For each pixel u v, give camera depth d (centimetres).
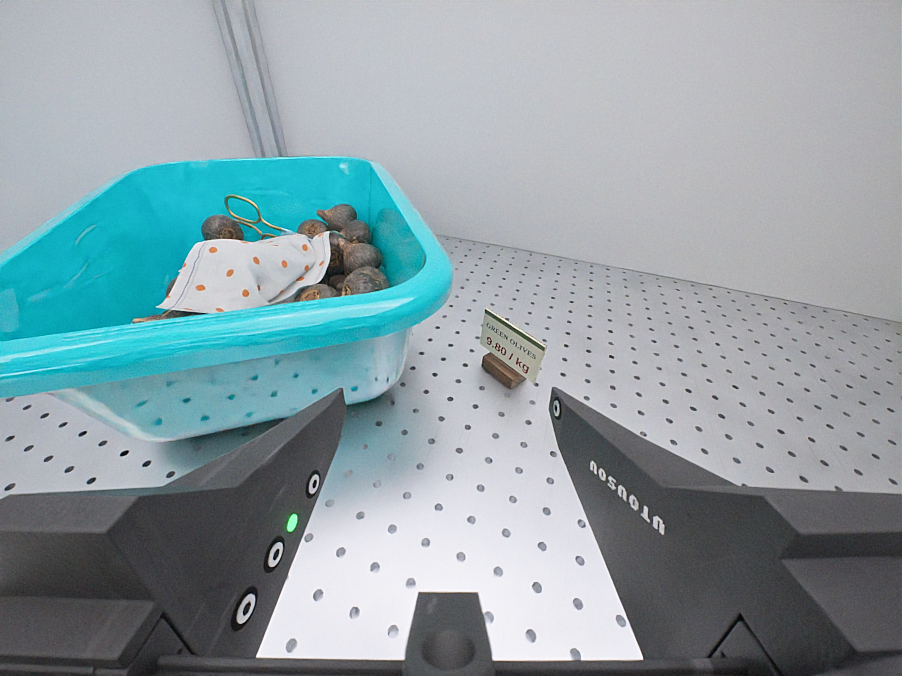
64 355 15.4
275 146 59.3
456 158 53.0
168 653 5.5
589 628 19.5
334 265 39.2
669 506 6.8
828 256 44.5
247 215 46.0
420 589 20.7
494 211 56.1
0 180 33.3
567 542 23.1
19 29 31.8
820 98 36.3
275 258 32.7
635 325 42.9
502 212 55.8
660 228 49.4
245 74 52.0
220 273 30.3
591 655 18.6
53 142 36.2
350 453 27.6
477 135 50.1
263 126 56.3
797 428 31.3
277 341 18.0
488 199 55.3
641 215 49.2
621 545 8.4
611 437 8.8
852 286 45.6
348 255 36.7
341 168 46.3
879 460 28.9
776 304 48.4
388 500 24.8
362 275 30.3
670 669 5.1
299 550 22.0
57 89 35.4
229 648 7.1
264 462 7.9
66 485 24.5
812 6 32.7
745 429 31.0
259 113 55.2
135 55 40.8
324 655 18.2
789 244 45.2
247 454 8.2
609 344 39.7
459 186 55.5
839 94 35.6
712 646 5.8
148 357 16.4
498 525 23.8
